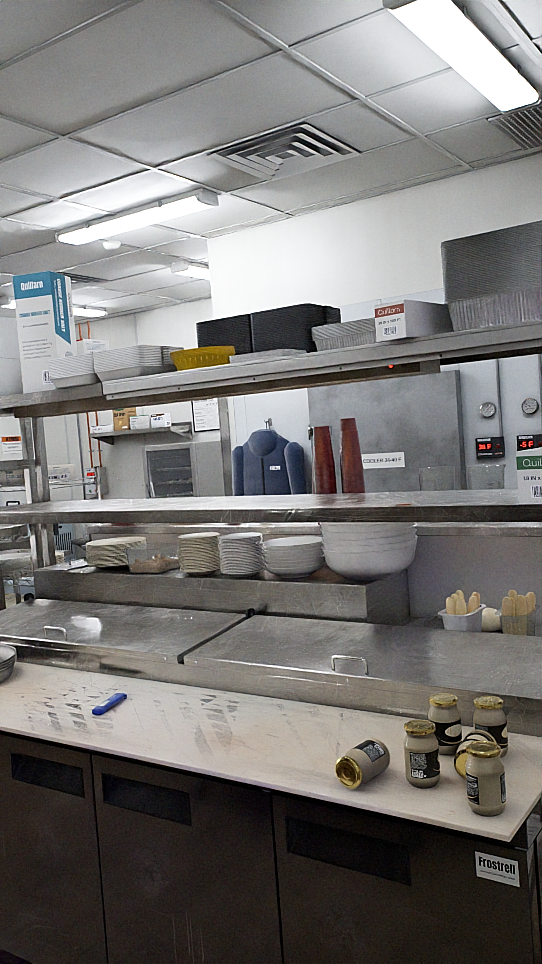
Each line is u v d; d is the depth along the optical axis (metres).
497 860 1.607
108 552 3.372
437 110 3.749
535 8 2.900
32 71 3.080
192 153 4.056
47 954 2.420
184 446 7.410
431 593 2.892
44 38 2.845
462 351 2.094
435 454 4.831
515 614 2.536
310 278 5.313
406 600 2.908
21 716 2.375
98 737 2.152
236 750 1.989
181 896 2.096
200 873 2.052
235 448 5.642
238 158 4.143
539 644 2.258
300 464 5.363
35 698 2.539
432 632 2.460
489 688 2.021
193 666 2.531
